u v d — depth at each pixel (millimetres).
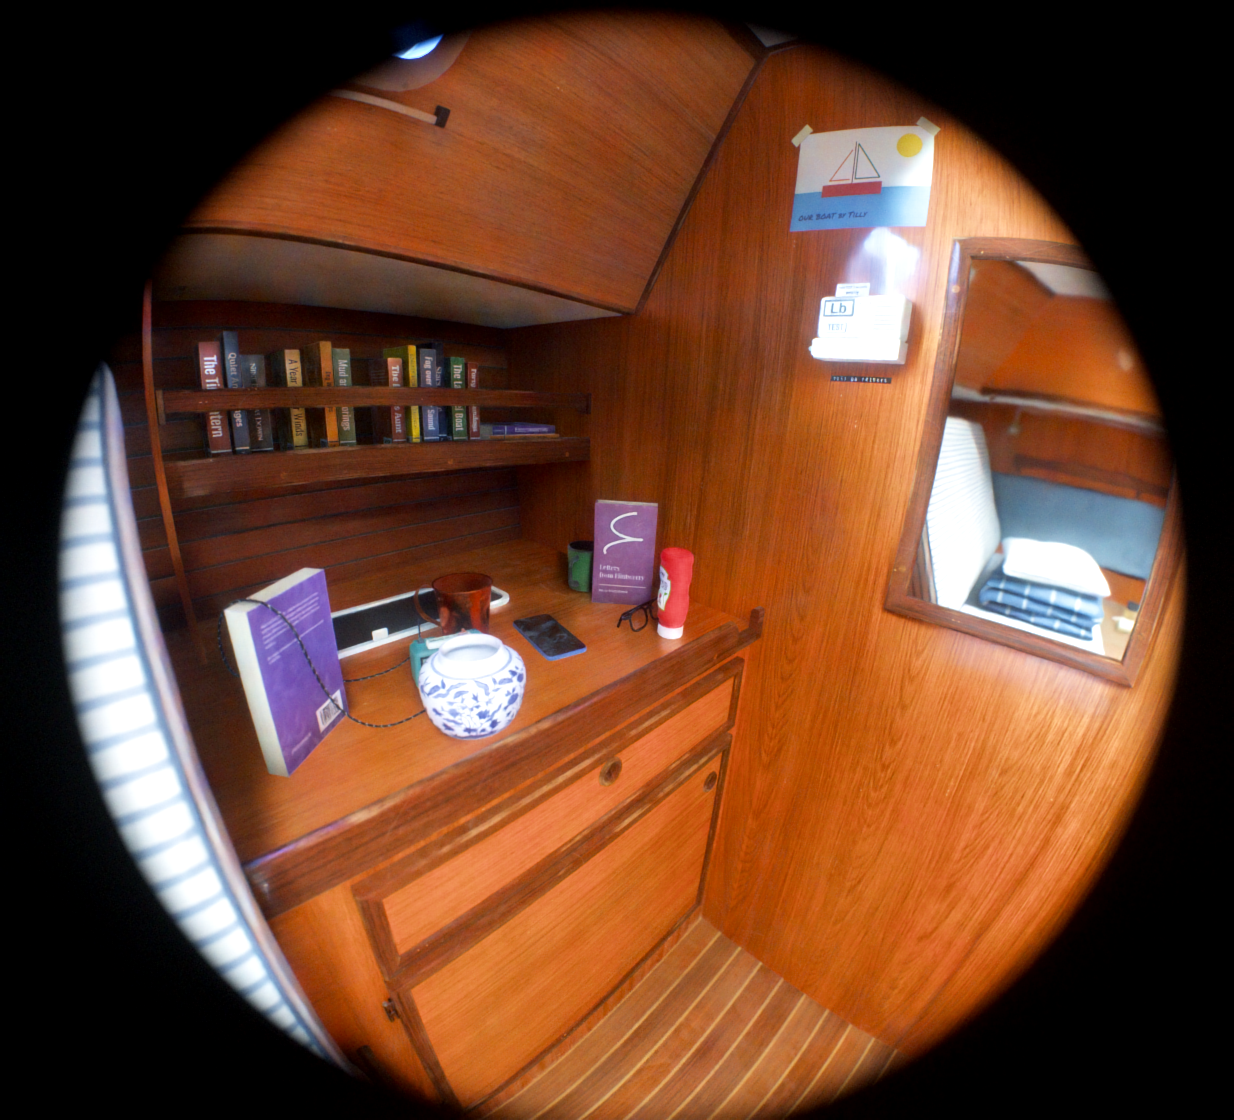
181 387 742
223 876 250
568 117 573
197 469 617
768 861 1031
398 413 865
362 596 959
